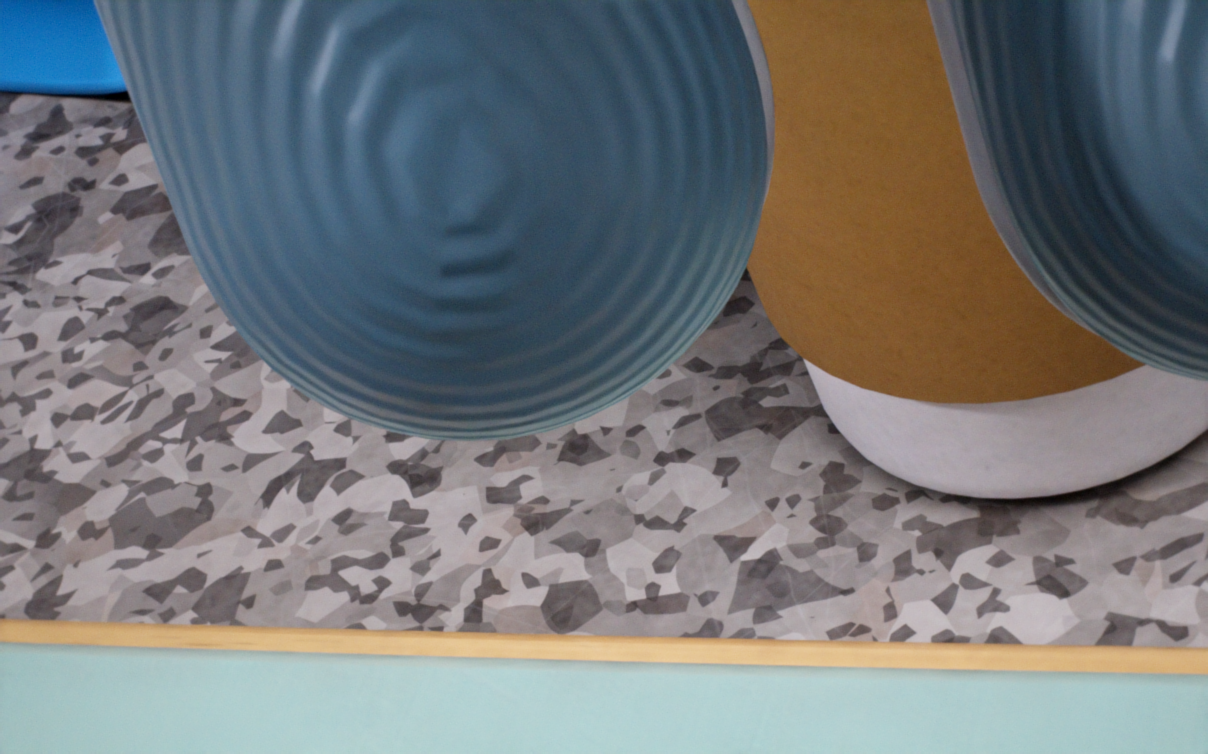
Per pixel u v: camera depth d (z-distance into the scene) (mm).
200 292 352
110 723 246
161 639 278
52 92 394
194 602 310
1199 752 216
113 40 69
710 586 293
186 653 251
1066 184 70
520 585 300
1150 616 276
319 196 65
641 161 66
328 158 65
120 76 387
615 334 67
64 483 330
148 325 350
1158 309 71
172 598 311
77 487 329
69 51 398
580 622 294
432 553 307
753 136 68
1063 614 279
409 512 313
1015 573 285
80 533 323
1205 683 221
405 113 64
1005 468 285
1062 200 70
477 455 317
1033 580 283
